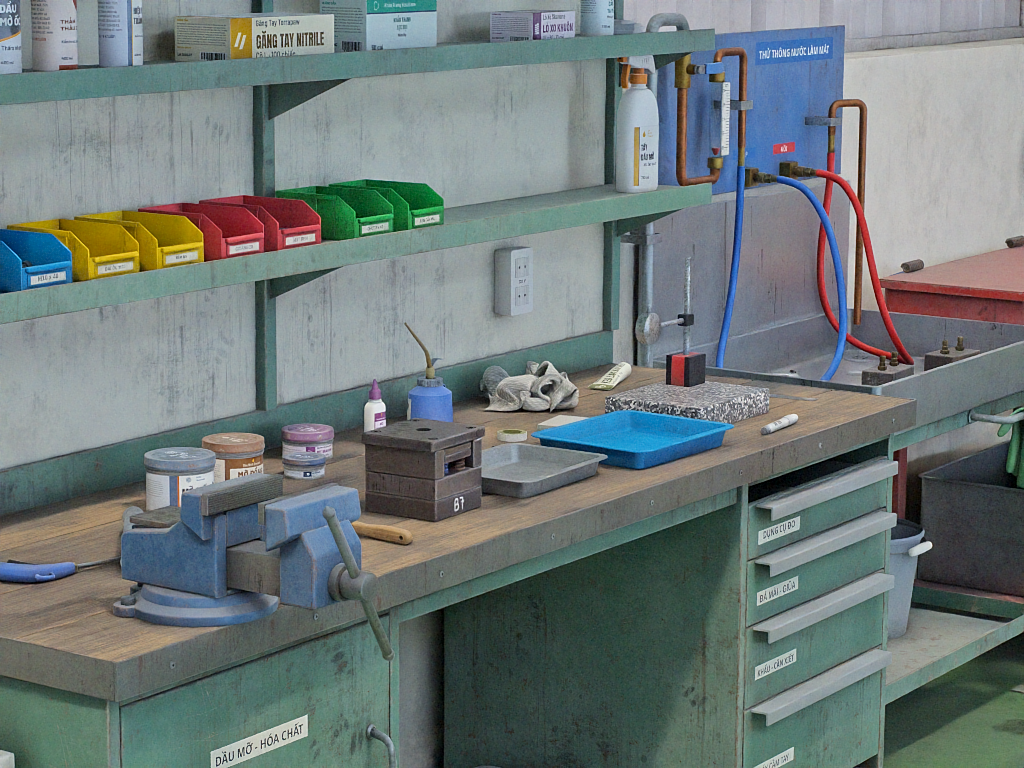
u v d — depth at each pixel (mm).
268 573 3370
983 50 6762
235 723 3481
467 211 4773
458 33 4838
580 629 4790
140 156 4173
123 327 4182
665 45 4996
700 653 4649
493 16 4760
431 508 3977
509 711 4908
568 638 4808
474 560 3839
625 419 4675
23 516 3998
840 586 4915
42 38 3783
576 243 5240
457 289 4921
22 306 3669
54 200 4025
